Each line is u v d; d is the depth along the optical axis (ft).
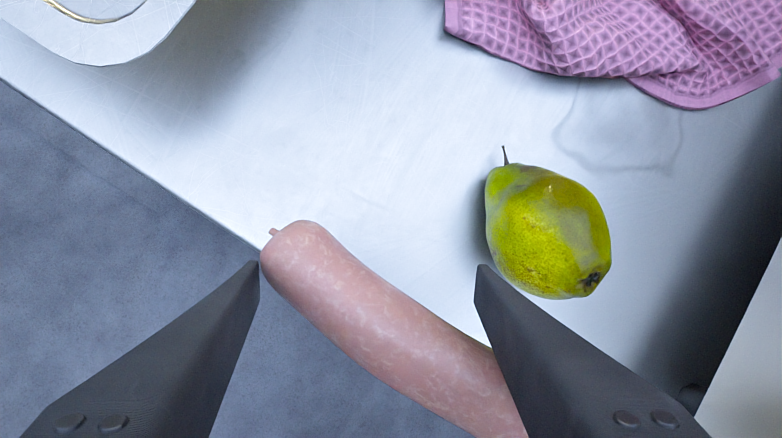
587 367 0.347
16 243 3.074
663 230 1.066
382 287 0.520
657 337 1.036
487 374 0.479
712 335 1.054
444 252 0.997
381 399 3.258
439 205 1.007
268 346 3.203
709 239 1.078
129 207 3.188
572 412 0.311
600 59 1.005
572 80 1.078
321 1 1.024
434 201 1.007
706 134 1.107
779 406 0.755
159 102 0.957
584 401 0.309
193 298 3.177
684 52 1.057
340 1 1.029
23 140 3.148
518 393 0.411
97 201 3.166
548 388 0.348
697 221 1.080
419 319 0.501
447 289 0.990
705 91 1.106
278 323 3.228
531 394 0.381
